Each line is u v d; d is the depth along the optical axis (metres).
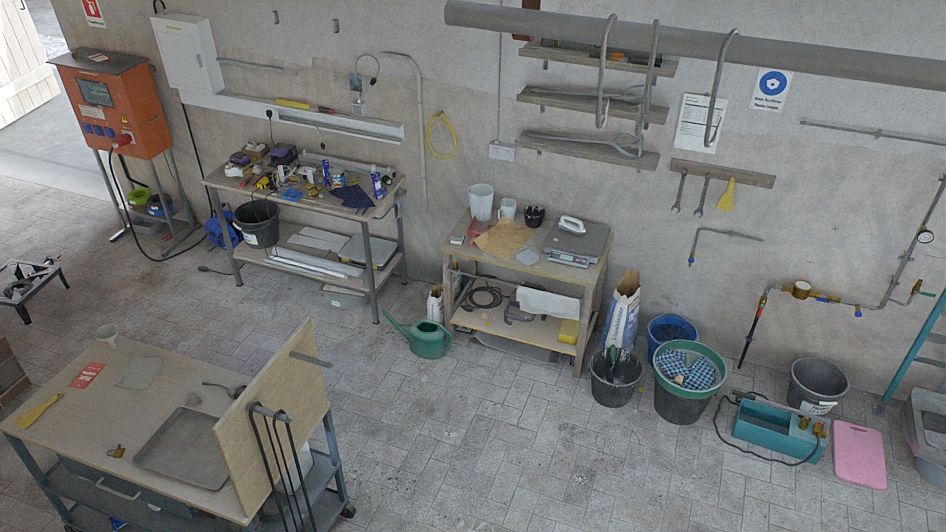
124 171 5.016
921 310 3.585
